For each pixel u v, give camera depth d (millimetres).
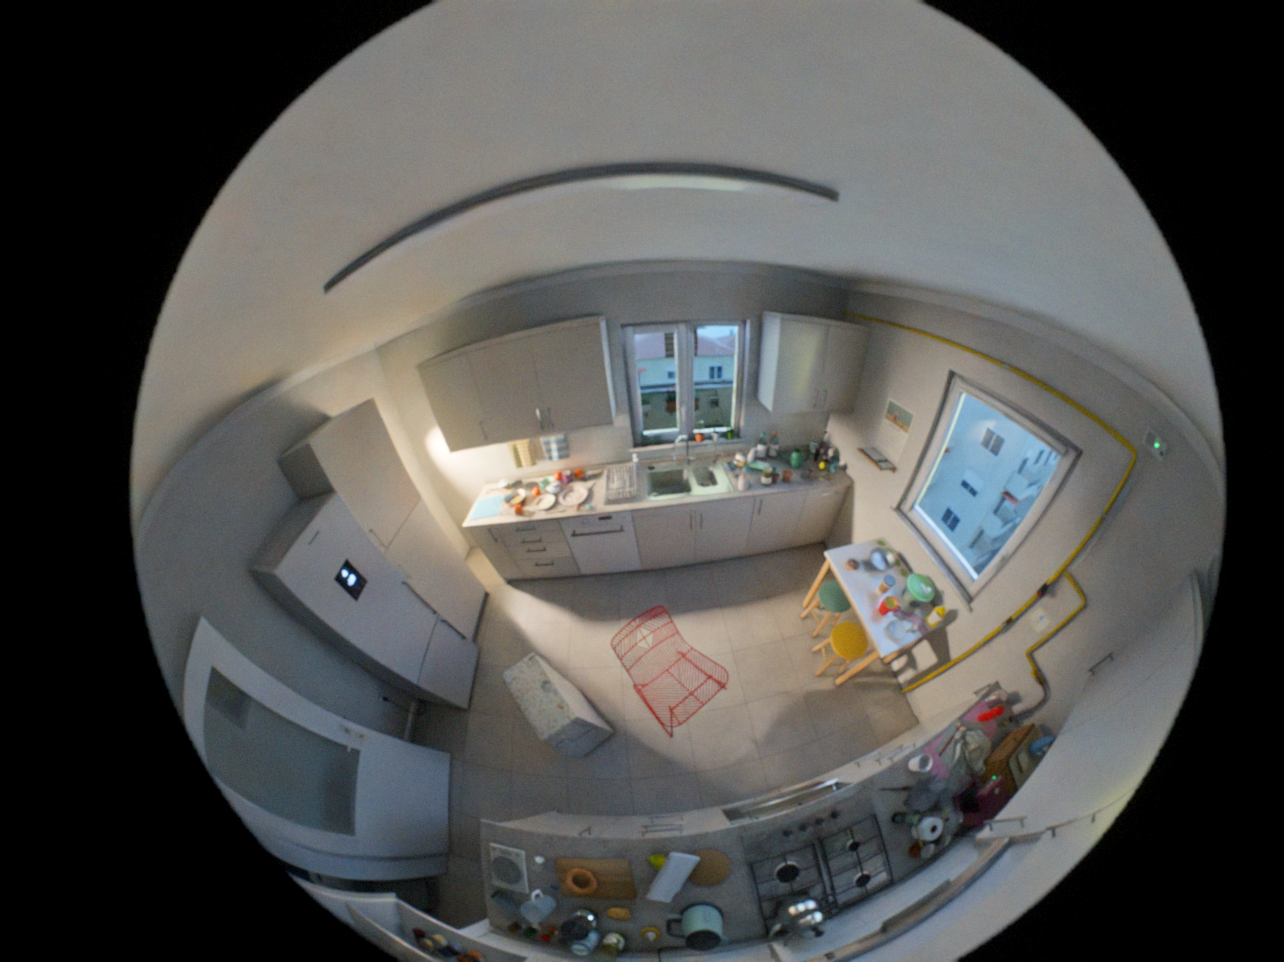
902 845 326
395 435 1823
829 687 1719
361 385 1341
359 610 857
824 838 474
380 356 1488
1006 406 832
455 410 1699
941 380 1233
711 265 1650
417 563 1504
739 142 217
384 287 476
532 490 2275
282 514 646
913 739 913
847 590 1646
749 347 2098
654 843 551
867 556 1839
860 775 790
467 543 2937
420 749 928
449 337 1621
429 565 1635
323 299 266
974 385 1028
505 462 2393
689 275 1709
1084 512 416
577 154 228
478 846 630
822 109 106
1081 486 433
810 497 2407
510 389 1712
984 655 910
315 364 811
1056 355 451
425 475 2272
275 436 584
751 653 2045
